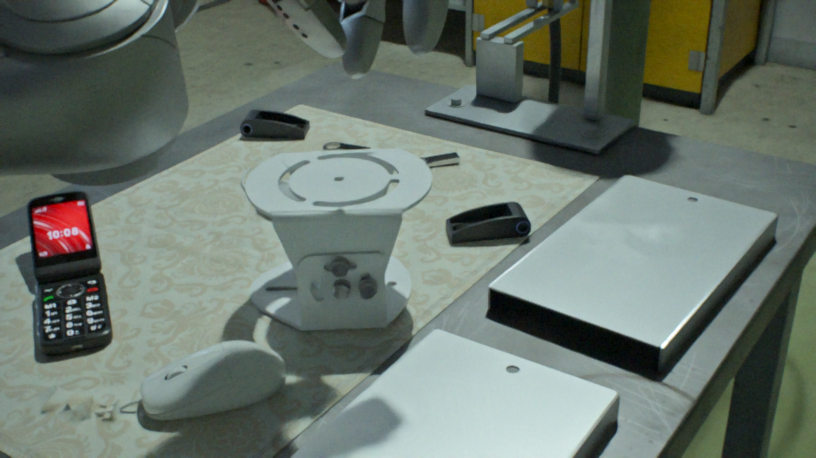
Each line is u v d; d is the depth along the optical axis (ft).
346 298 2.022
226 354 1.848
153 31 1.122
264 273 2.255
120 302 2.184
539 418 1.722
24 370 1.976
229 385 1.813
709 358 1.960
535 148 2.861
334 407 1.855
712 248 2.219
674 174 2.690
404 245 2.379
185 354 2.007
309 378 1.930
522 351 1.996
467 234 2.368
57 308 2.111
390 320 2.084
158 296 2.202
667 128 10.085
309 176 2.089
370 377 1.933
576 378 1.818
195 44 12.847
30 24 1.082
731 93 10.888
